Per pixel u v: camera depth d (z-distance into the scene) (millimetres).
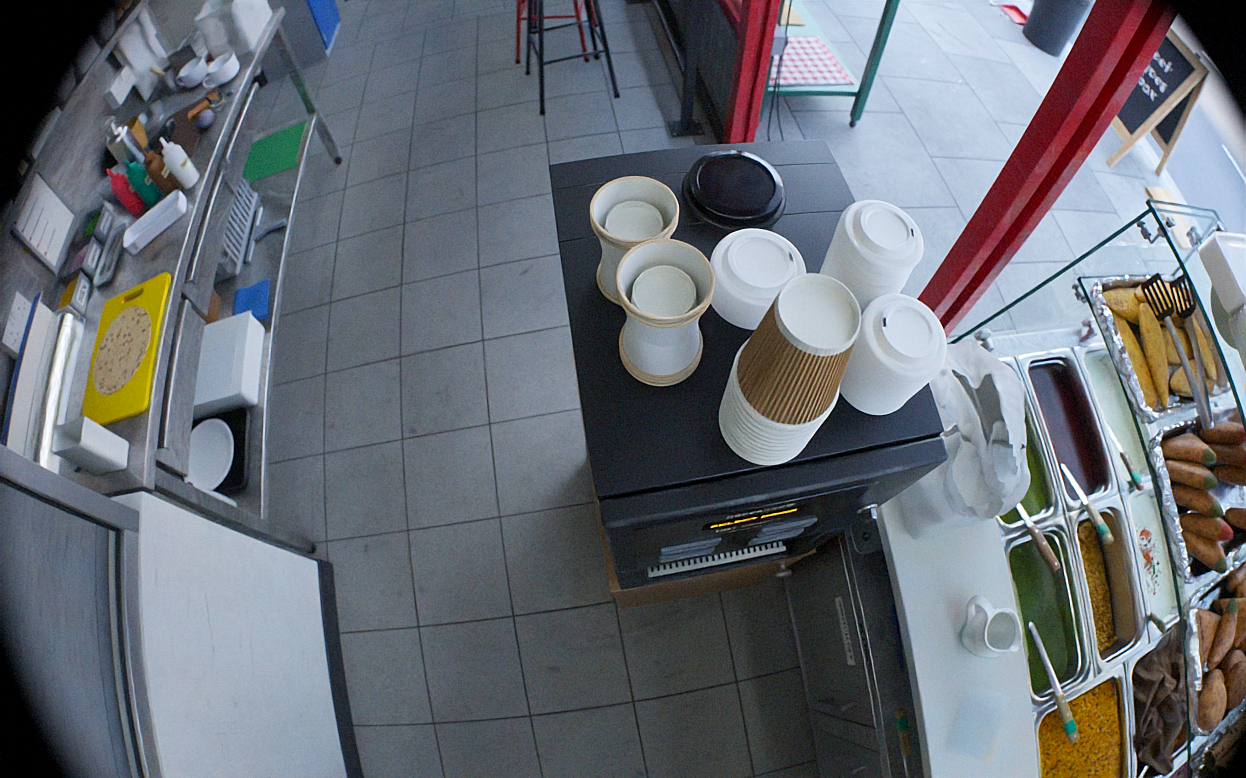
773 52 1787
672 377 587
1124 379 722
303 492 1846
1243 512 619
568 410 1948
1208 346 734
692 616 1734
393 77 2570
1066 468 1007
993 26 2924
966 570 880
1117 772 763
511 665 1679
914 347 501
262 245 1783
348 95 2539
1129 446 1043
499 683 1659
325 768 1345
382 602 1732
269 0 2154
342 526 1811
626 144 2347
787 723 1620
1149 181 2492
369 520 1820
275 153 1948
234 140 1329
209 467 1491
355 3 2924
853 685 1172
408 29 2739
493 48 2621
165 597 906
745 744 1600
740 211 652
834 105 2471
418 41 2683
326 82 2599
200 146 1259
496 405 1953
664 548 712
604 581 1768
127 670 736
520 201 2241
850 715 1201
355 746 1556
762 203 661
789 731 1611
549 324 2053
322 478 1864
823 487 574
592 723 1624
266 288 1711
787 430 494
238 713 1044
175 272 1101
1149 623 853
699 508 565
